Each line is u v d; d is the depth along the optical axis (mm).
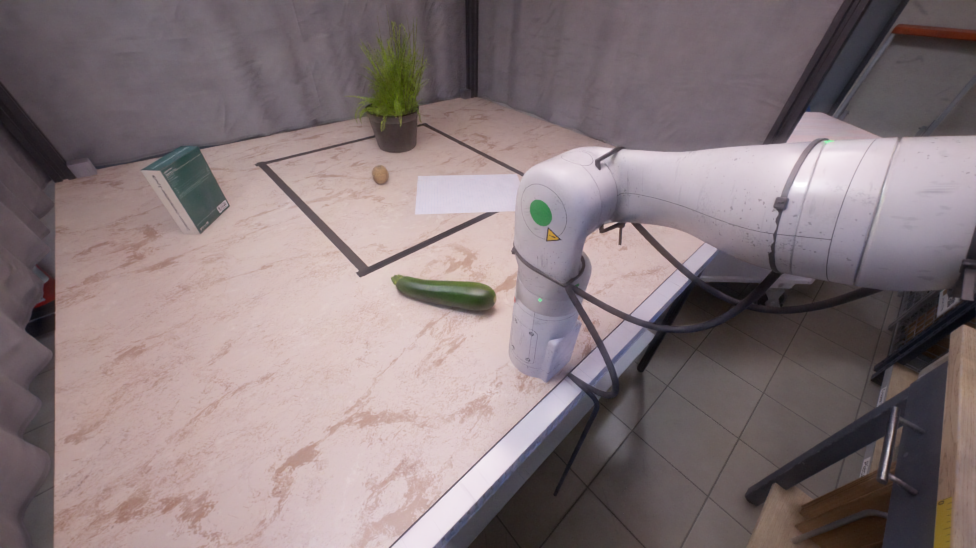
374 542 366
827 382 1590
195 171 740
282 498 393
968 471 481
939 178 174
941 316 1564
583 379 527
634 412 1439
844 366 1661
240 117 1127
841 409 1492
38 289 602
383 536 370
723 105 986
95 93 899
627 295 667
